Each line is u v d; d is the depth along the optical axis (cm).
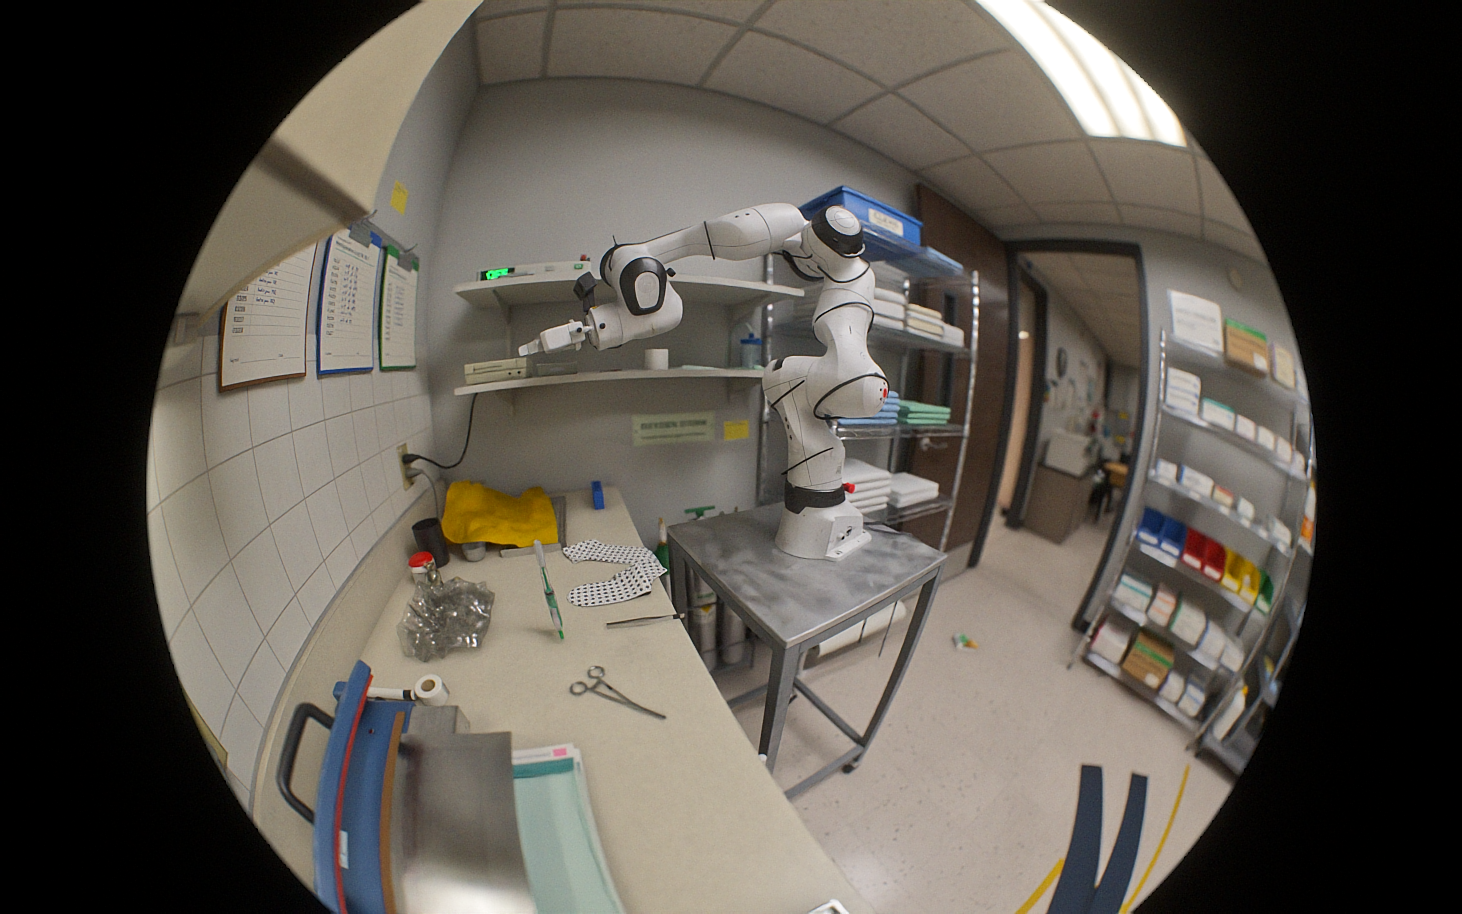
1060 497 257.9
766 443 139.9
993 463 210.2
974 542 230.5
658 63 60.7
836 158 112.4
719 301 113.8
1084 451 228.3
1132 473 116.0
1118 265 116.9
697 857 21.7
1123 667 93.1
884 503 130.2
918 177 130.7
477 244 77.8
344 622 32.9
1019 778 78.5
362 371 45.9
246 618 10.8
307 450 29.3
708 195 102.0
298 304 19.8
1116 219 73.2
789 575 65.1
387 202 35.9
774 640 51.0
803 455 66.8
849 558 70.9
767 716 56.6
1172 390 69.2
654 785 29.6
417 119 27.1
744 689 145.1
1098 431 370.8
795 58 57.8
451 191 64.8
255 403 15.2
